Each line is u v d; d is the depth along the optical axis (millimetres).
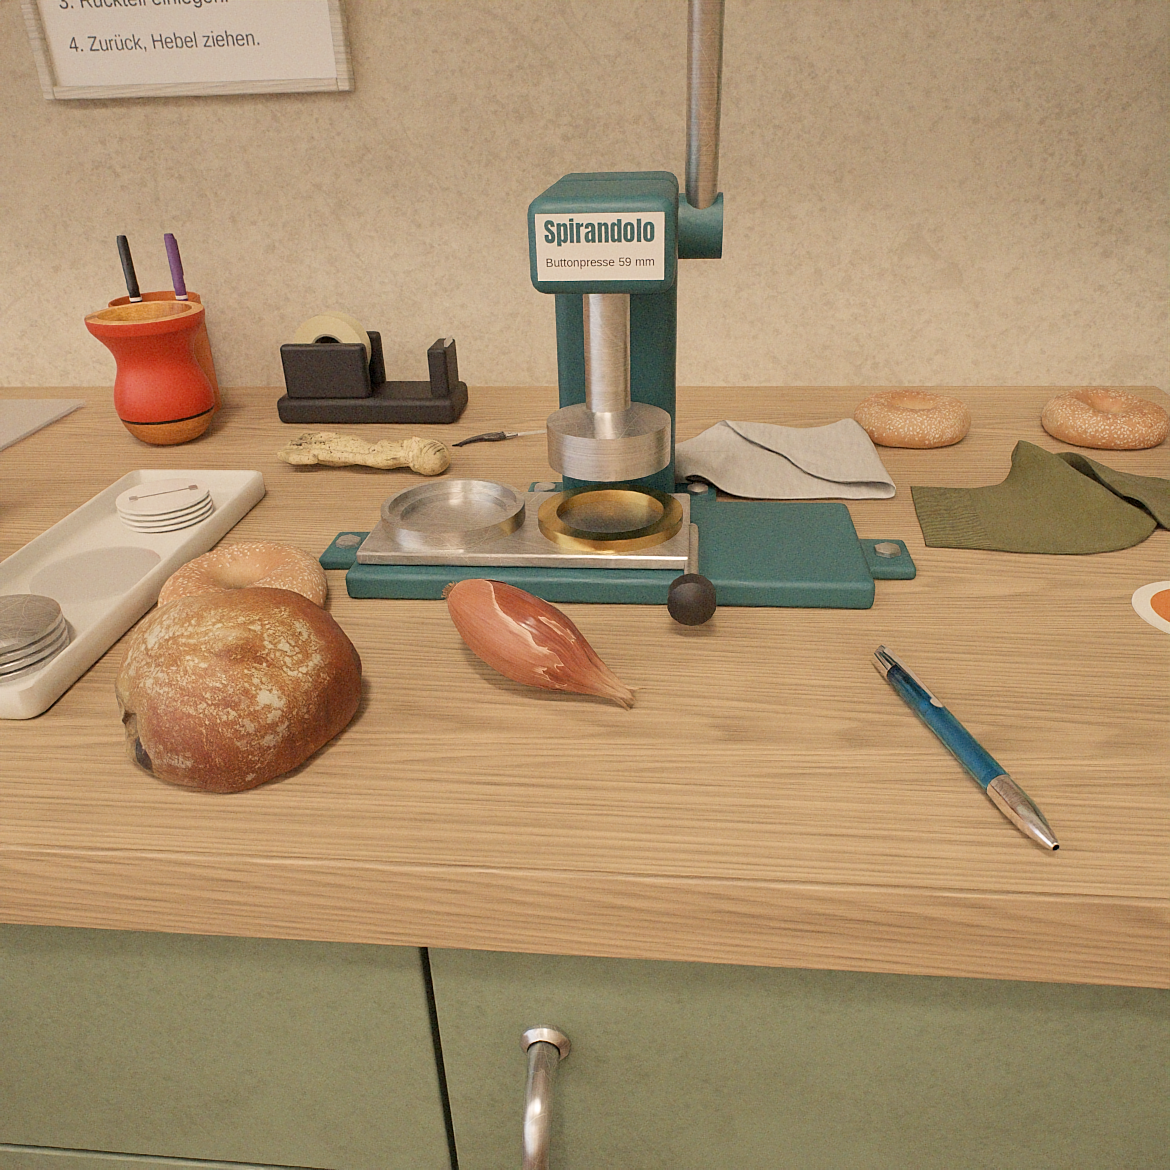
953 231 802
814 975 371
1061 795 374
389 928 364
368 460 690
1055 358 840
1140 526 573
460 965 387
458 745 413
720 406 824
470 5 761
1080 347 834
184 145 829
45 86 803
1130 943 333
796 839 357
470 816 373
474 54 776
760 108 774
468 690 450
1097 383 846
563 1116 424
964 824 361
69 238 874
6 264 890
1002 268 811
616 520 557
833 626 493
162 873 363
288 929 370
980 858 345
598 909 350
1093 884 333
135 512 603
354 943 387
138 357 729
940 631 485
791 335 852
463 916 358
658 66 768
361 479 695
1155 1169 403
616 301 489
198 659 378
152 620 402
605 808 375
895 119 769
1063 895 329
